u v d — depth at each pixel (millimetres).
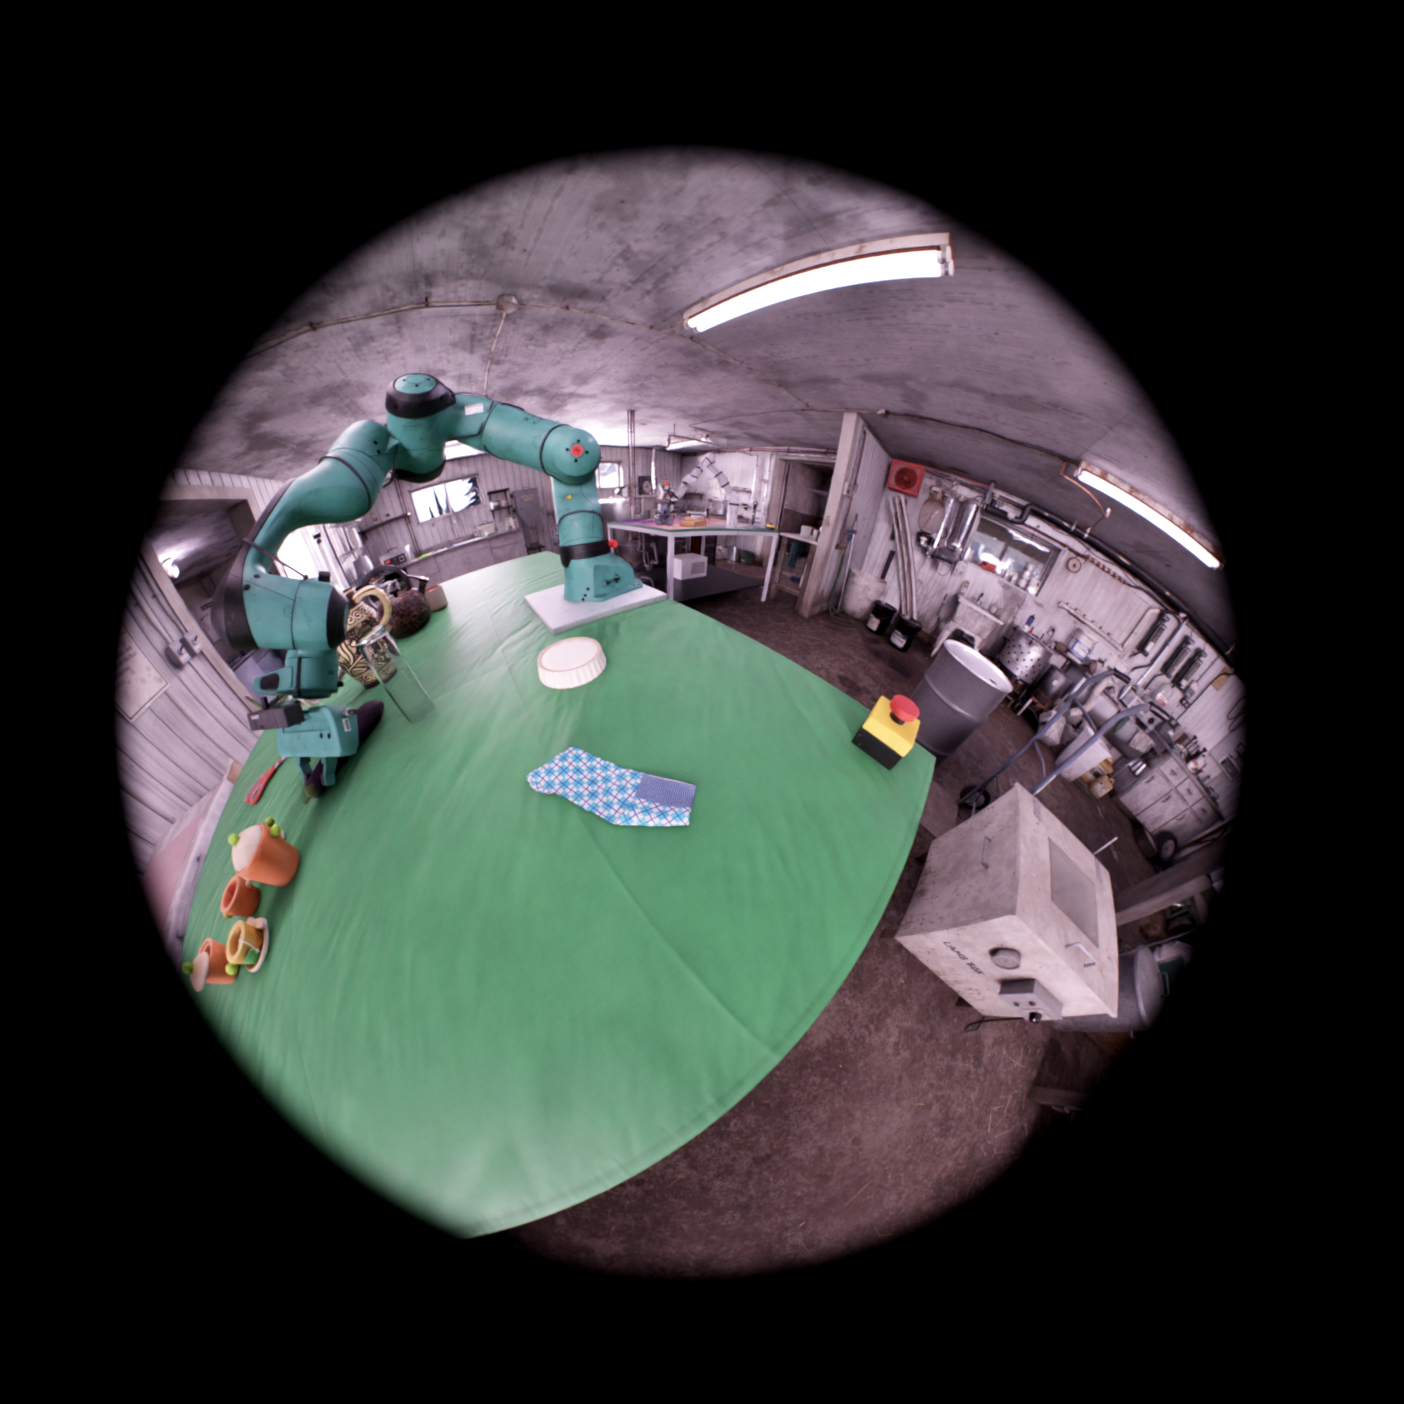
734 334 648
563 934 163
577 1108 65
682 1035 114
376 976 89
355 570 1662
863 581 2675
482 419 247
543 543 4043
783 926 173
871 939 705
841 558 2415
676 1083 86
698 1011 127
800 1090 343
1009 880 336
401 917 136
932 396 618
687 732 327
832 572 2611
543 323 456
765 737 325
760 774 285
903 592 2696
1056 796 996
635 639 490
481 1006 106
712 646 480
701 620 561
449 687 379
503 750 292
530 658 441
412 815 212
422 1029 75
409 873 167
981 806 981
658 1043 109
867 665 2155
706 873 208
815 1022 518
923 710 1168
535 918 168
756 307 386
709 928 175
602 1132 53
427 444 215
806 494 5292
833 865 208
